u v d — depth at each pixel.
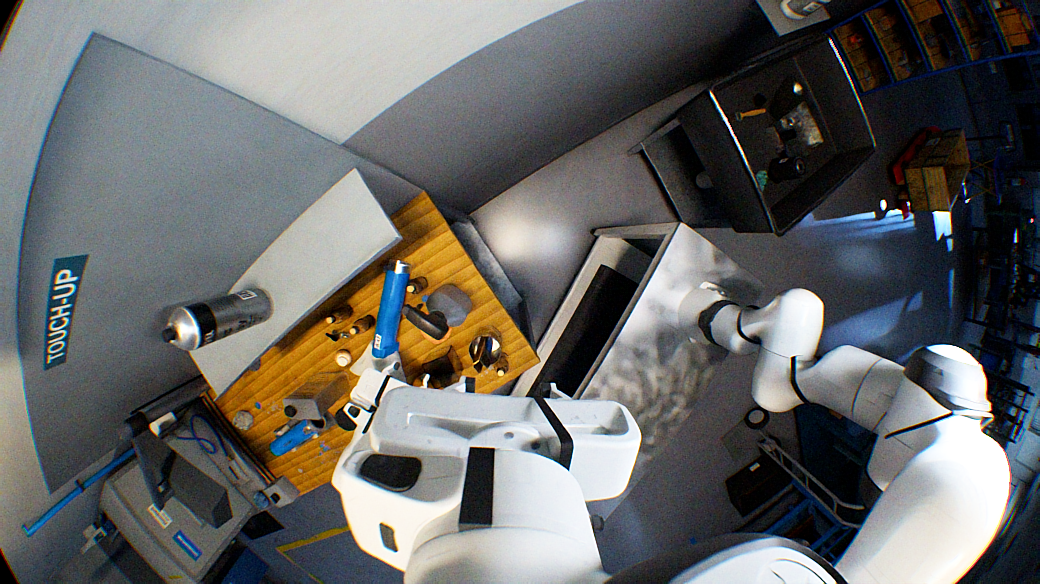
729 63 1.392
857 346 2.030
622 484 0.184
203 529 0.628
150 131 0.113
